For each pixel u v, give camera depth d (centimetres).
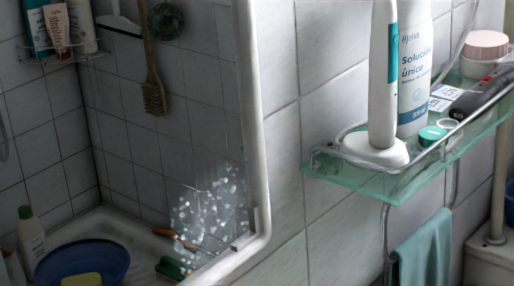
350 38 85.2
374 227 99.7
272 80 77.1
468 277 124.1
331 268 94.4
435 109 90.1
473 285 123.6
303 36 79.0
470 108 86.2
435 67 101.1
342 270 96.5
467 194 118.6
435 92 94.0
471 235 123.7
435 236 103.7
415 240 101.1
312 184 86.9
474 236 122.8
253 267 82.8
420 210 108.2
